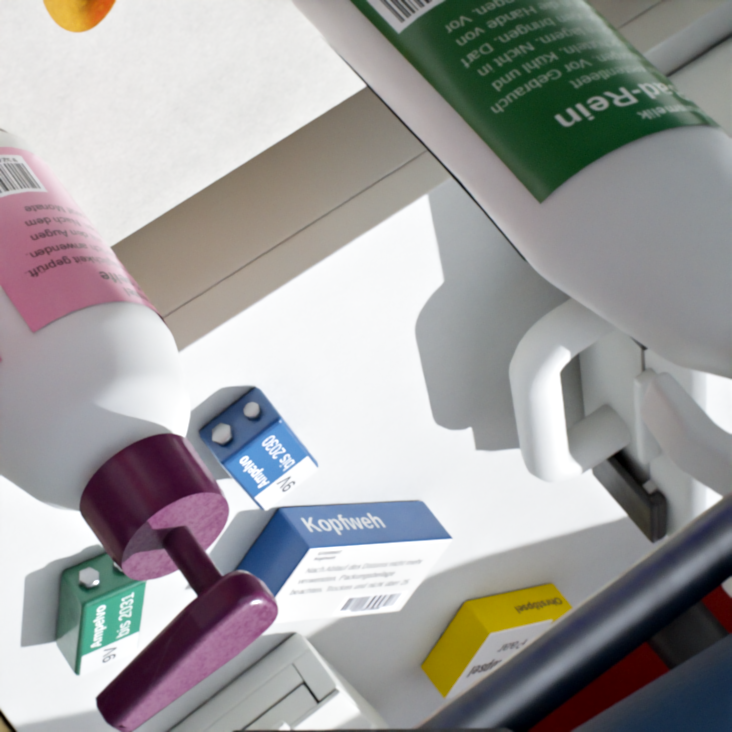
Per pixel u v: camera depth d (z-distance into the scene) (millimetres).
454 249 729
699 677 61
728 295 520
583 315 744
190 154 648
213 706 864
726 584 482
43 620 753
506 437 848
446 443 824
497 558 924
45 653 770
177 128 636
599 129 545
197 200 713
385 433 793
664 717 59
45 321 538
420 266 724
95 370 534
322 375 739
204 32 612
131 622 751
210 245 702
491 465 858
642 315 525
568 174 539
